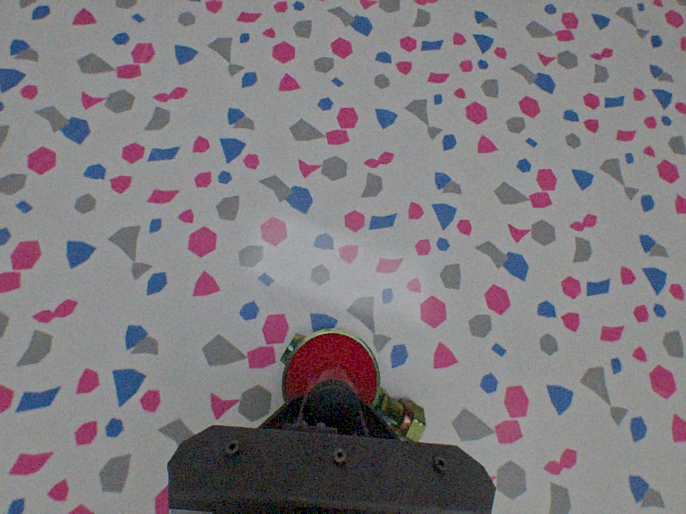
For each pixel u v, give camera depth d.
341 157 0.226
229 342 0.190
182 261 0.199
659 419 0.202
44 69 0.222
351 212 0.217
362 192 0.221
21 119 0.212
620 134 0.253
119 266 0.195
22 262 0.191
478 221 0.224
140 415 0.177
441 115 0.243
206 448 0.077
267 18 0.250
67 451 0.170
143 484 0.170
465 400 0.194
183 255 0.200
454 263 0.215
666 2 0.293
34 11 0.232
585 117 0.254
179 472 0.069
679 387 0.208
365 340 0.197
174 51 0.235
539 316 0.211
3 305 0.184
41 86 0.219
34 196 0.201
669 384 0.208
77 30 0.232
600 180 0.241
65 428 0.173
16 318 0.183
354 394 0.127
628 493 0.190
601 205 0.236
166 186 0.210
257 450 0.078
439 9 0.268
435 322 0.204
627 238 0.231
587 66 0.267
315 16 0.254
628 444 0.197
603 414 0.200
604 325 0.214
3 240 0.193
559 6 0.280
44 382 0.177
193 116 0.224
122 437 0.174
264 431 0.085
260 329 0.193
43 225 0.197
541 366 0.203
